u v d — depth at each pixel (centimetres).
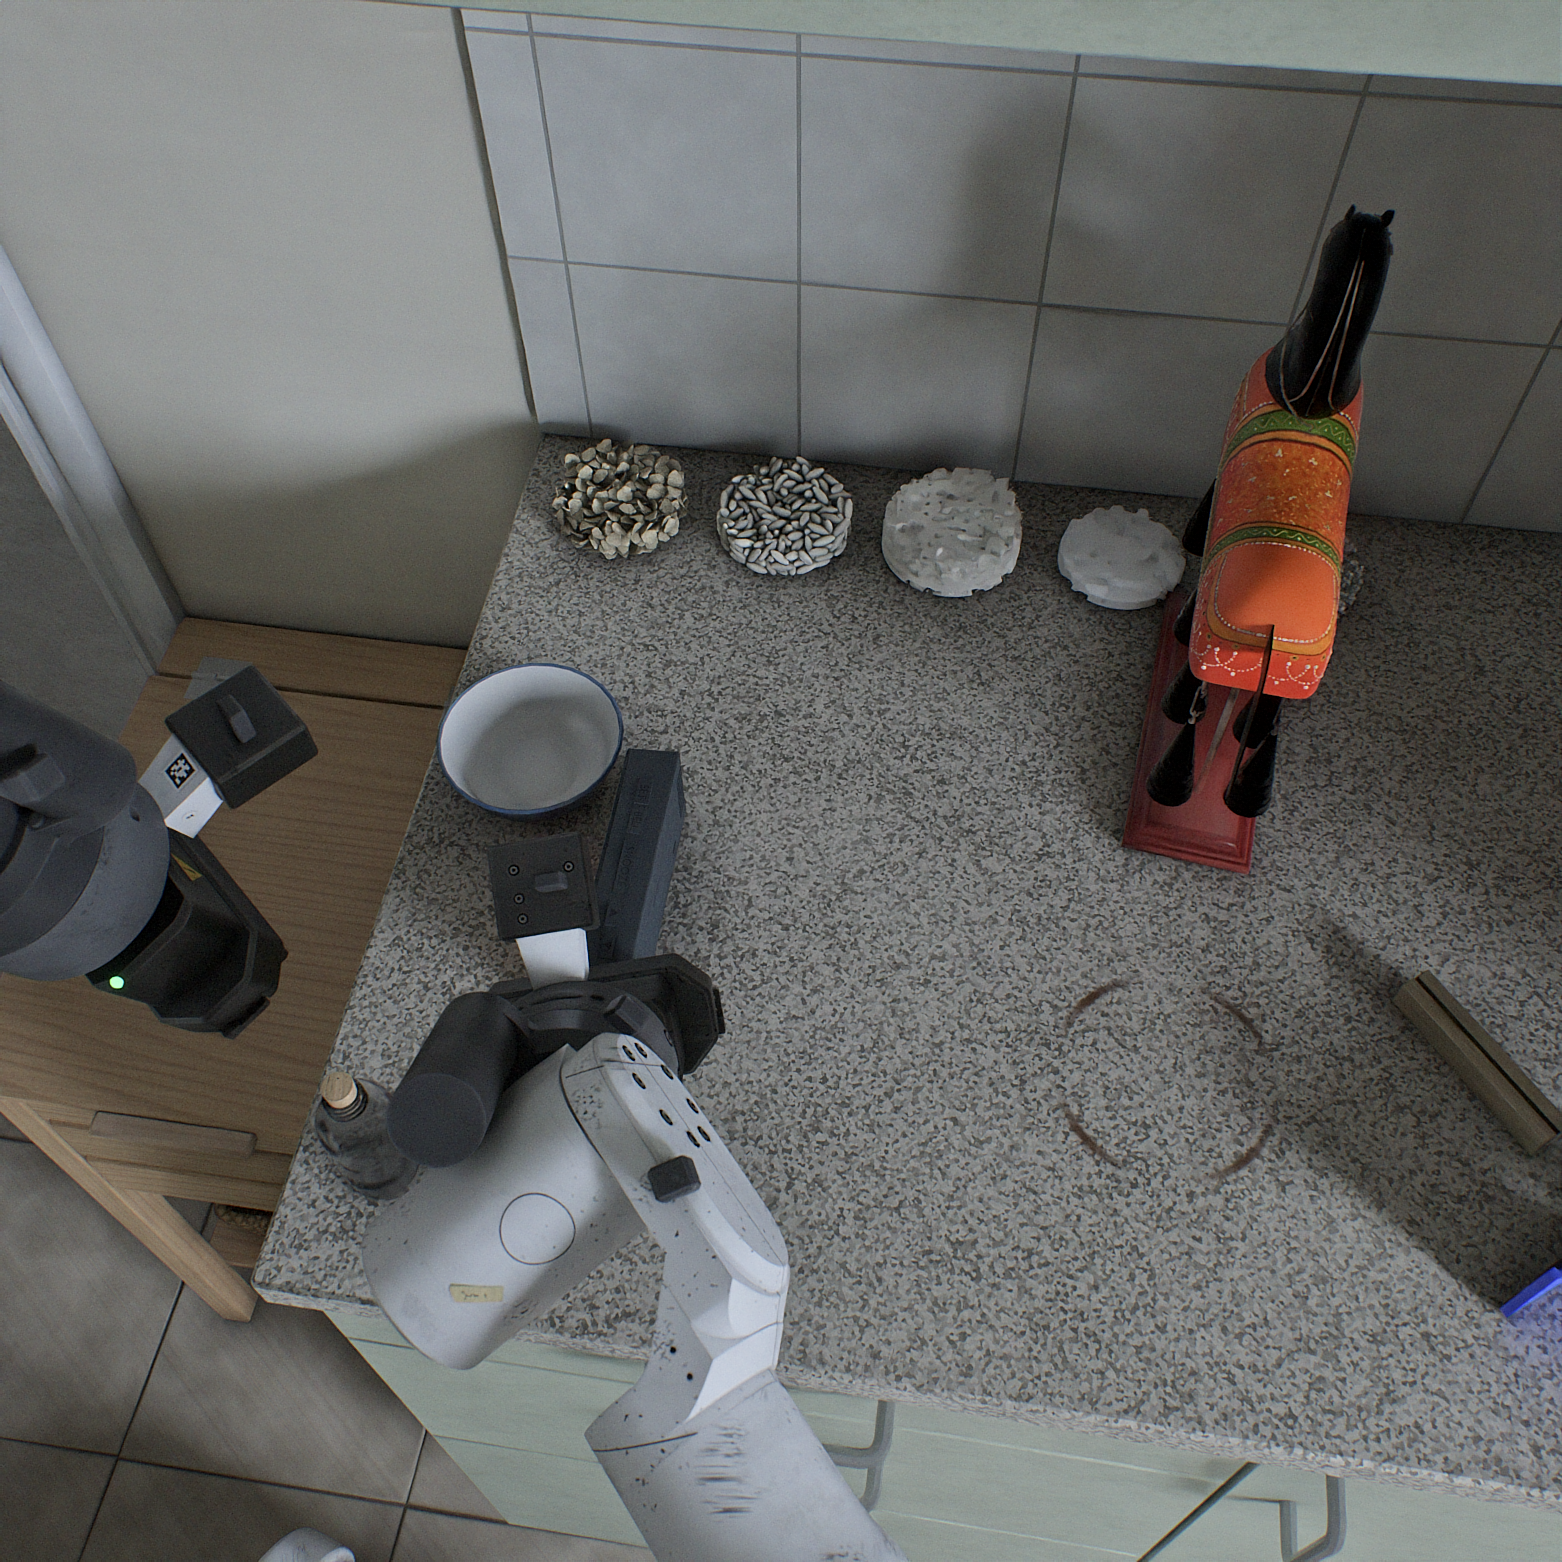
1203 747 93.5
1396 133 84.2
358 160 96.8
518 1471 121.9
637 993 71.6
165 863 61.7
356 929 120.1
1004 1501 102.2
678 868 91.7
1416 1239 78.8
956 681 99.2
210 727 63.2
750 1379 52.5
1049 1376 75.3
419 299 105.0
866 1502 94.0
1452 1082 83.5
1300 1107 82.8
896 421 106.2
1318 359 75.3
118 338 112.4
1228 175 87.7
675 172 93.0
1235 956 87.9
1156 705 96.5
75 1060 114.3
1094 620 101.9
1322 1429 73.8
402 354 109.3
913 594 103.4
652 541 104.7
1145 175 88.4
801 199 93.2
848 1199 80.4
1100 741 96.4
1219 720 94.6
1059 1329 76.5
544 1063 59.4
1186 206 89.6
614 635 101.8
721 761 96.0
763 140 90.4
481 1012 60.2
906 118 87.9
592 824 93.6
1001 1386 75.1
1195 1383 75.0
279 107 94.6
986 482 104.0
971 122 87.4
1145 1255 78.5
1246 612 74.4
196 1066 113.9
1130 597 101.5
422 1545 153.8
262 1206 131.0
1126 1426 74.2
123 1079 113.4
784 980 87.5
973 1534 113.3
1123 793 94.2
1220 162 87.1
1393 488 104.3
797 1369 75.8
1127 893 90.3
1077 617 102.0
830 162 90.9
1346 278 72.6
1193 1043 84.9
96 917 58.9
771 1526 49.6
